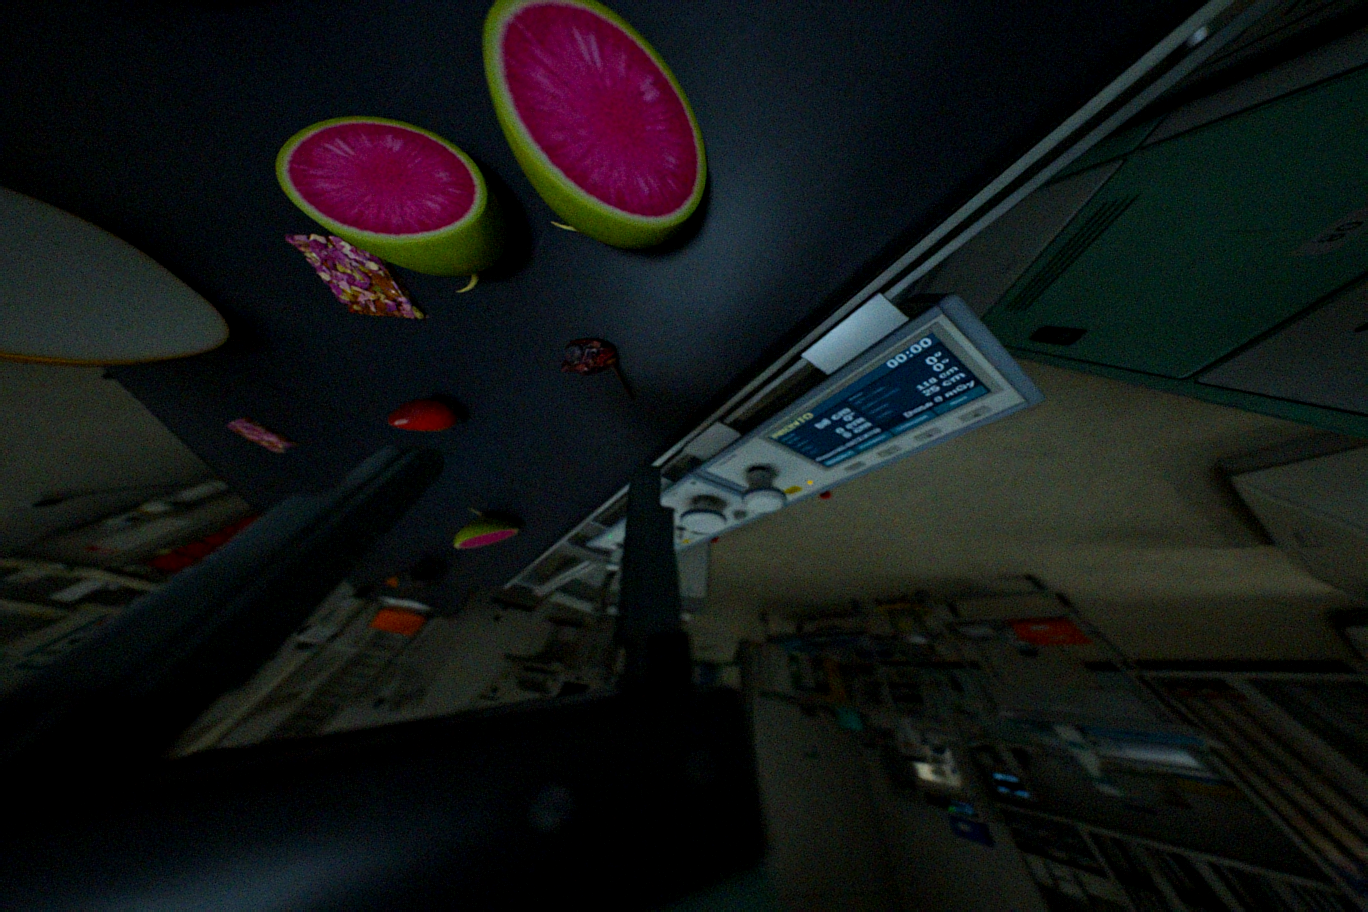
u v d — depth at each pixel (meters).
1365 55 0.197
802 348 0.240
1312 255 0.196
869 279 0.159
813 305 0.170
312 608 0.061
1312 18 0.205
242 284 0.209
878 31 0.101
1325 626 1.846
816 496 1.555
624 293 0.177
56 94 0.144
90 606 1.567
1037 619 1.781
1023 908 2.695
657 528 0.086
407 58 0.120
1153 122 0.302
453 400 0.269
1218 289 0.232
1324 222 0.195
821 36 0.103
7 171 0.173
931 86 0.108
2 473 1.333
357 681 1.665
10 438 1.282
